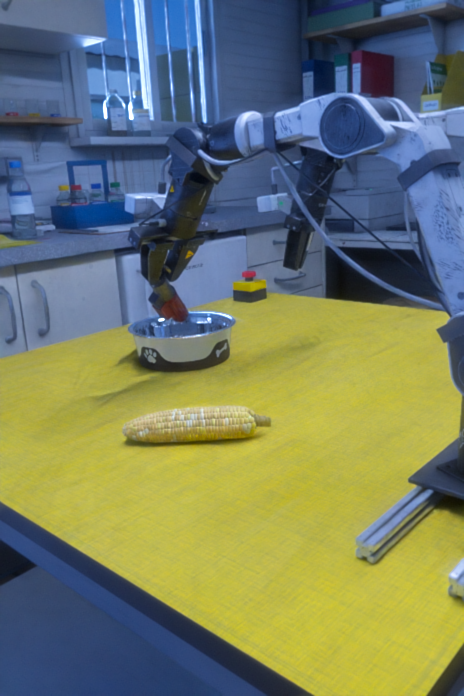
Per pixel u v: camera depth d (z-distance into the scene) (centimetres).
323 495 68.7
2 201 211.5
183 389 105.2
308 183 100.8
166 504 68.7
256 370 113.0
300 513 65.4
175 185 85.5
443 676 44.4
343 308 158.1
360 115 62.2
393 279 324.1
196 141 79.7
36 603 125.8
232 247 213.0
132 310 183.8
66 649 113.0
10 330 157.2
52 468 78.9
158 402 99.8
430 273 69.9
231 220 208.2
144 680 105.0
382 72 289.4
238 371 113.0
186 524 64.6
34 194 220.0
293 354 121.4
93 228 195.7
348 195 284.4
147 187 257.7
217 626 49.8
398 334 131.3
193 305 202.7
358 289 339.4
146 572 57.1
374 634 48.0
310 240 108.7
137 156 251.6
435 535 60.2
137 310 185.2
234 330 142.4
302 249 105.7
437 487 64.0
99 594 62.7
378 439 81.9
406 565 56.0
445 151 61.5
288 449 80.5
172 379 110.6
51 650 112.9
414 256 309.9
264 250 229.1
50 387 110.1
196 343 112.8
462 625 48.4
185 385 107.1
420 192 61.8
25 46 202.3
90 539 62.8
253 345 129.3
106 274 177.1
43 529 65.5
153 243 88.8
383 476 72.1
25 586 131.3
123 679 105.5
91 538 63.0
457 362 61.3
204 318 129.3
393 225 284.8
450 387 99.1
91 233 178.9
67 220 202.4
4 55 205.0
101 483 74.3
